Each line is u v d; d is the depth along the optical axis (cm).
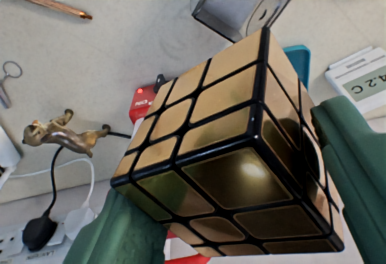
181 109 9.2
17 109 42.3
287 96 8.7
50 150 47.2
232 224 8.7
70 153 47.7
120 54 37.7
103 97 41.5
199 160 6.8
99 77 39.6
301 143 8.3
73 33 35.8
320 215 7.5
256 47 8.7
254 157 6.2
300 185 6.9
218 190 7.5
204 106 8.2
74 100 41.6
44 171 49.5
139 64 38.6
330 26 36.3
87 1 33.6
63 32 35.7
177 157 7.2
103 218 8.5
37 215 49.6
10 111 42.4
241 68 8.4
